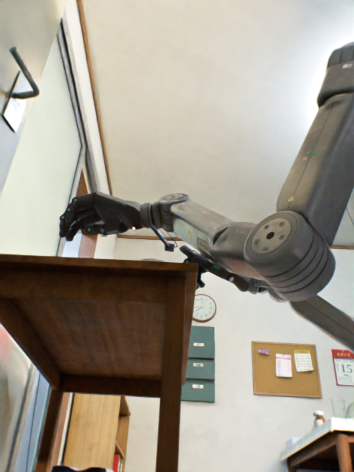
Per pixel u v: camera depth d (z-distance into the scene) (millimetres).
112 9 2445
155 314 1169
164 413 826
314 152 768
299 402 3464
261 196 3708
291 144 3201
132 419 3392
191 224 915
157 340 1328
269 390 3503
